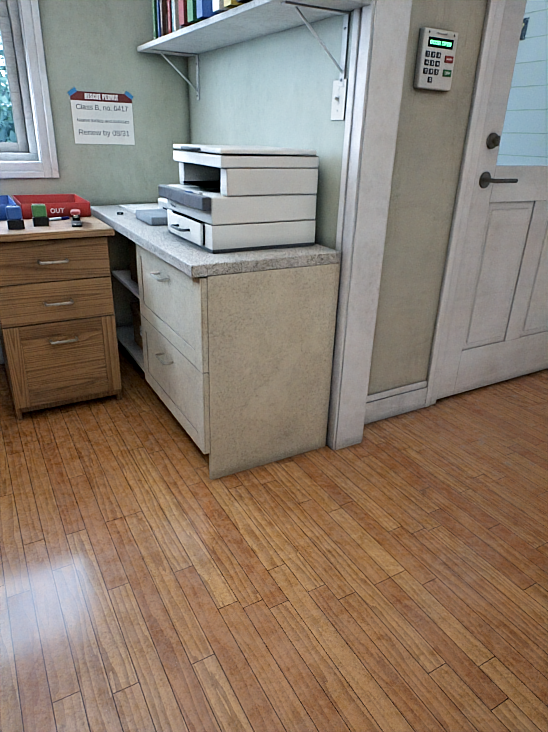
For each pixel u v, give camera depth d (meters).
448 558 1.505
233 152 1.550
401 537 1.578
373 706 1.106
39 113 2.339
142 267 2.031
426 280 2.089
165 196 1.828
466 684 1.157
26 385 2.080
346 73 1.593
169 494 1.731
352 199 1.652
